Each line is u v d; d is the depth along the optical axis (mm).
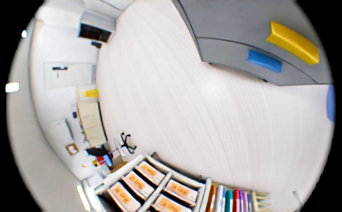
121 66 1050
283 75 107
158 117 823
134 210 275
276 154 256
